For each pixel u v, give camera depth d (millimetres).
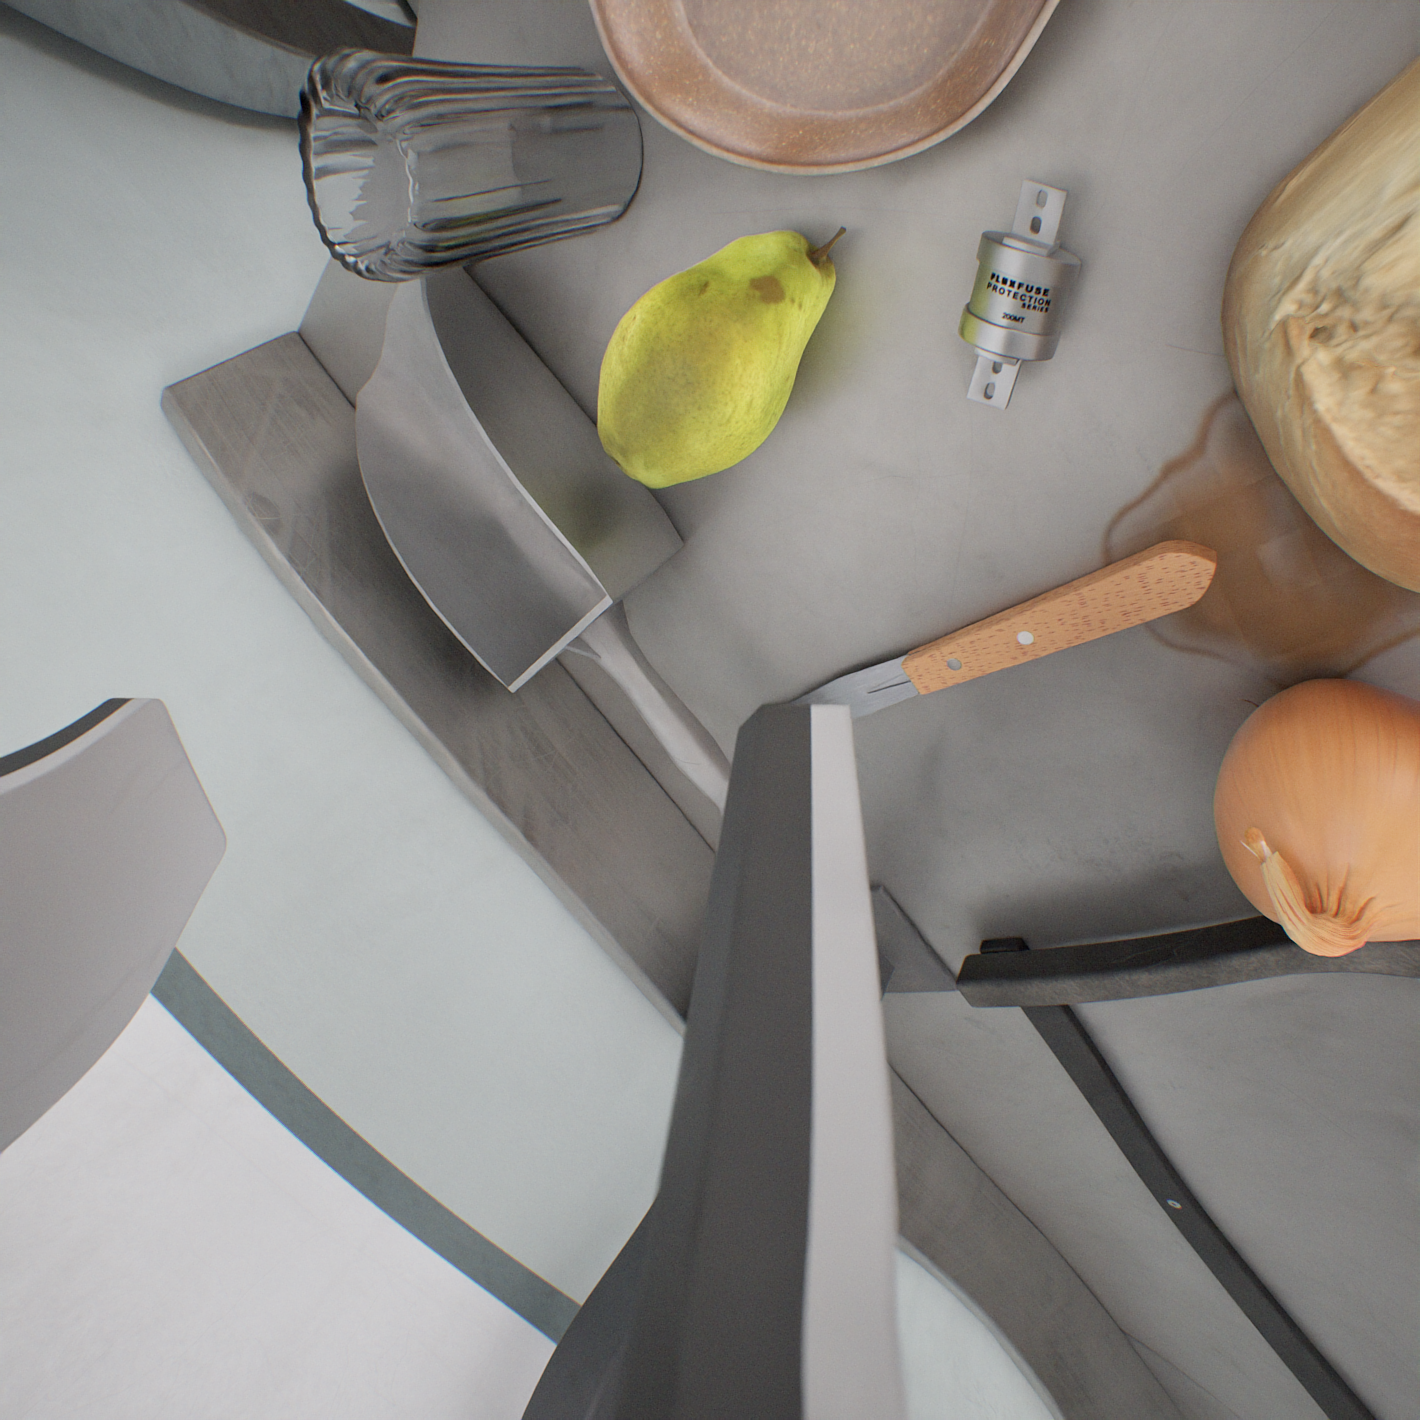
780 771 52
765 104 213
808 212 234
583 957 417
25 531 297
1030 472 247
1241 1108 363
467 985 373
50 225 345
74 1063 59
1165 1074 379
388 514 351
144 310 354
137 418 338
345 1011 333
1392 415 131
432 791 391
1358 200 136
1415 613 203
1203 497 222
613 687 428
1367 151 138
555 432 293
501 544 378
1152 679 265
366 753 376
